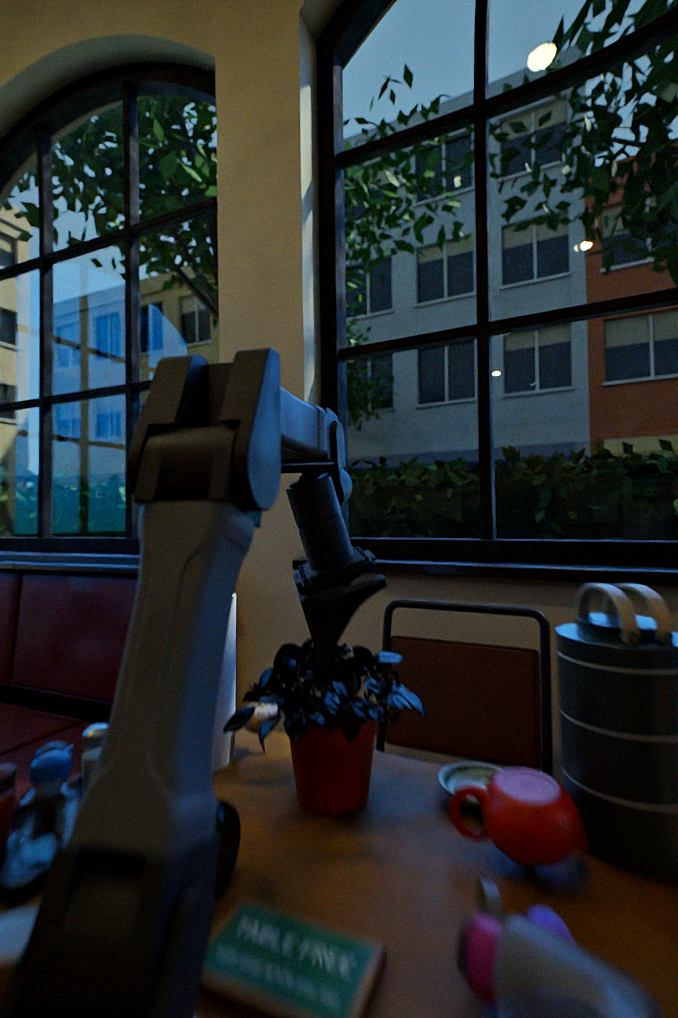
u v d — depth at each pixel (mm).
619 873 540
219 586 355
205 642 338
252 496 361
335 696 619
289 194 1574
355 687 622
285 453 552
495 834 526
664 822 534
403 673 1168
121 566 1714
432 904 494
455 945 451
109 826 294
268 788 704
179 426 393
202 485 364
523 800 520
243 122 1657
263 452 379
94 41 1968
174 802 295
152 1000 270
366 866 546
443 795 681
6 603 1971
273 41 1615
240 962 424
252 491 359
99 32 1940
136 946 269
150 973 267
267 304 1597
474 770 710
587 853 567
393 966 432
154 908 272
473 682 1103
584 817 572
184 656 321
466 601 1304
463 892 509
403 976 424
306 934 447
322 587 631
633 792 540
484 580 1286
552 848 502
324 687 677
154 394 399
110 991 269
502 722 1061
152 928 270
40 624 1875
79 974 273
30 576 1934
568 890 514
